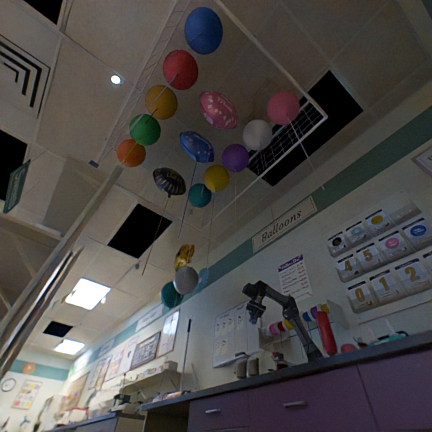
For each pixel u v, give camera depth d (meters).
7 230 1.059
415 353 0.759
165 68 1.698
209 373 2.364
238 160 2.142
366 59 1.925
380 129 2.177
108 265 4.063
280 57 1.938
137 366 3.709
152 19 1.804
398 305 1.373
